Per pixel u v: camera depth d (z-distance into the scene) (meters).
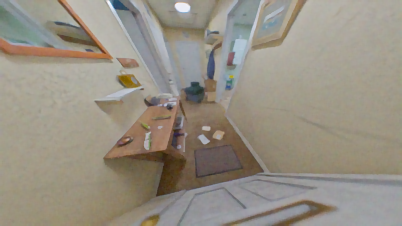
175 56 2.925
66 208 0.287
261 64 0.731
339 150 0.391
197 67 3.351
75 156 0.327
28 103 0.253
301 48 0.461
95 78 0.442
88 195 0.344
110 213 0.407
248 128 1.092
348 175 0.326
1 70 0.225
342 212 0.175
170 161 1.014
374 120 0.302
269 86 0.691
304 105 0.490
